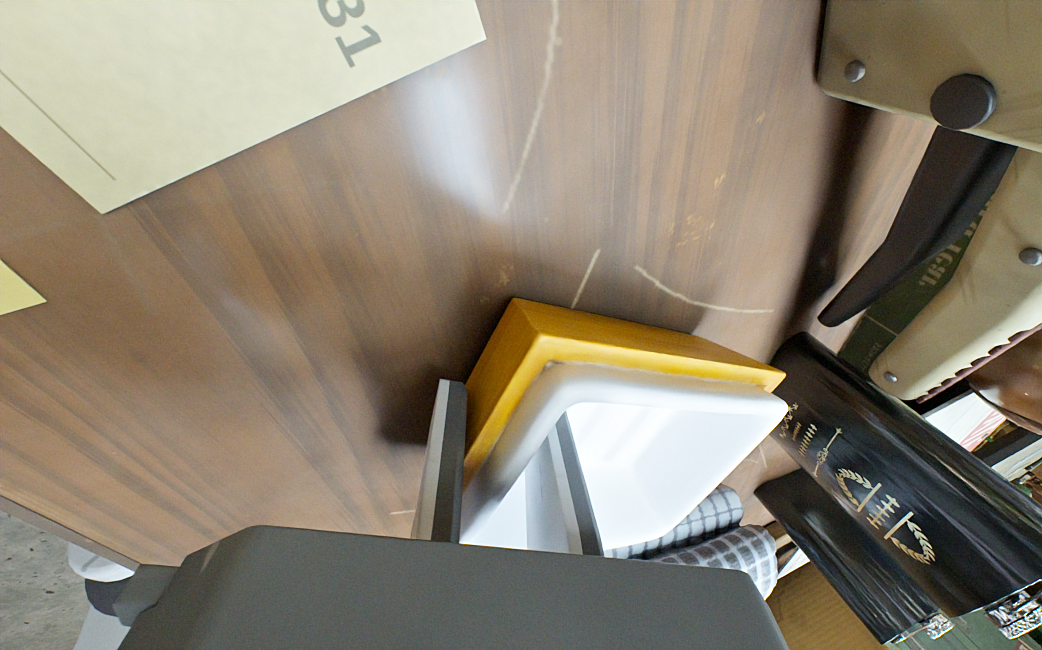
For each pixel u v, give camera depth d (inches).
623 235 5.70
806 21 4.80
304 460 6.02
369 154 3.95
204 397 4.83
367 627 2.43
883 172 6.98
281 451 5.75
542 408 4.19
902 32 4.17
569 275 5.77
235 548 2.63
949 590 7.46
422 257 4.79
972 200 5.14
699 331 7.78
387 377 5.66
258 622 2.33
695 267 6.65
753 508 16.81
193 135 3.33
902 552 8.17
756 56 4.83
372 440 6.29
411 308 5.15
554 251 5.43
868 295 6.96
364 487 6.89
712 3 4.28
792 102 5.41
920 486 7.27
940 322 5.82
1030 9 3.33
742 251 6.85
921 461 7.20
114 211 3.49
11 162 3.09
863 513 8.72
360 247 4.45
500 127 4.24
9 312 3.64
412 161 4.13
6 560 41.01
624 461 7.74
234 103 3.31
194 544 6.22
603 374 4.46
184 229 3.76
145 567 2.81
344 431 5.97
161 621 2.48
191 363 4.53
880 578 12.98
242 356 4.70
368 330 5.11
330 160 3.86
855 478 8.44
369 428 6.12
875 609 12.25
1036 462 55.56
